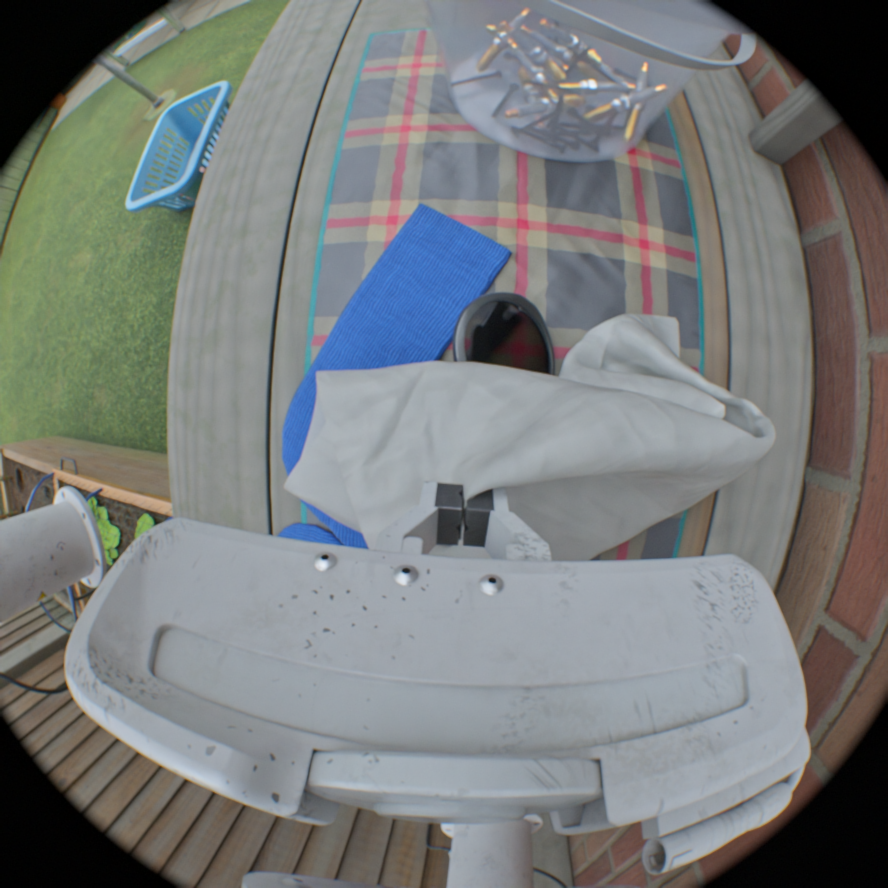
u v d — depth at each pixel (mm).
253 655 69
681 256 215
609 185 214
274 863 358
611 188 214
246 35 946
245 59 975
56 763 289
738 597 80
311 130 231
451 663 71
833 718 106
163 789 443
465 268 229
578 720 59
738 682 59
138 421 1215
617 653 71
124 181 1105
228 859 323
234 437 263
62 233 1178
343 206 234
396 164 227
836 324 181
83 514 288
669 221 212
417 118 220
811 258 196
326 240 239
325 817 55
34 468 857
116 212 1127
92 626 54
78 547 268
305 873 355
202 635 68
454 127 219
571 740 55
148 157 853
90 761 383
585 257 224
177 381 263
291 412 252
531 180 220
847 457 176
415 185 228
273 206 239
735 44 145
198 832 365
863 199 101
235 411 260
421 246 230
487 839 245
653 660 68
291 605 80
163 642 65
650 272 220
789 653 59
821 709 125
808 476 227
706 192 204
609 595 86
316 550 97
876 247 108
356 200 233
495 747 55
